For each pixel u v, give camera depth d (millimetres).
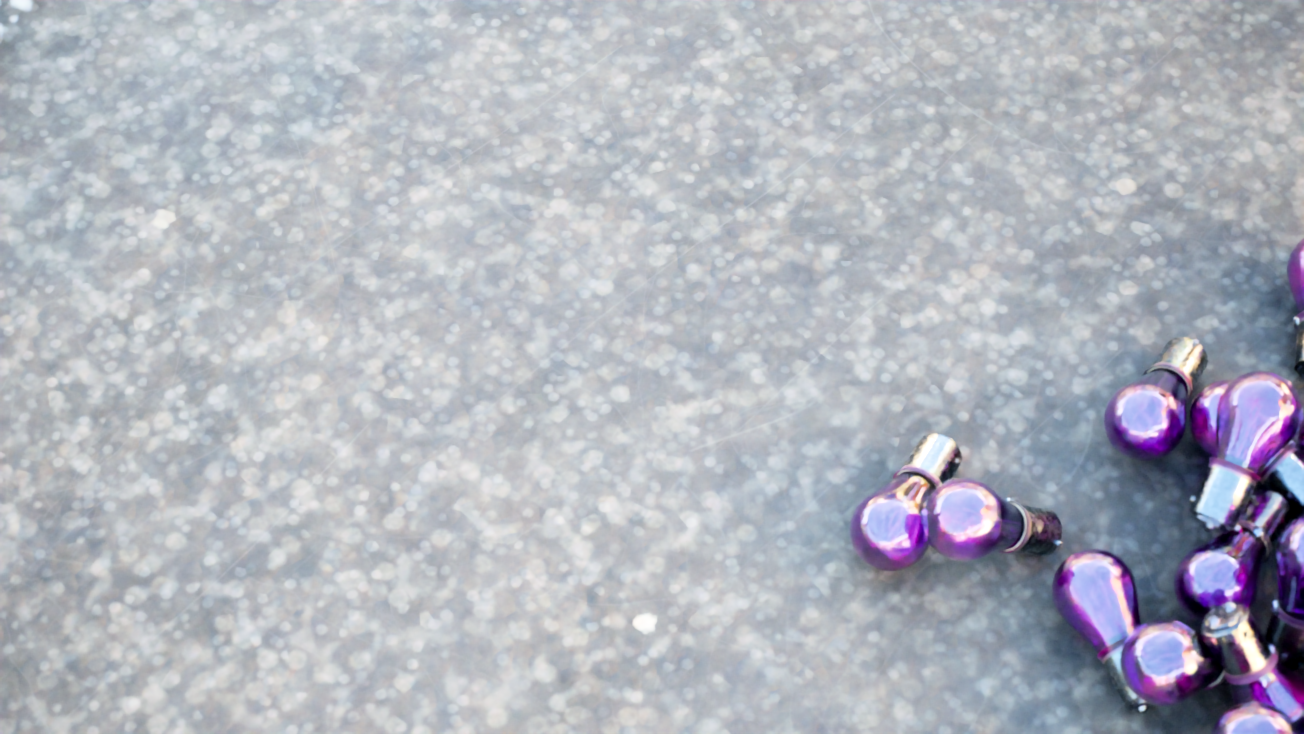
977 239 891
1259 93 922
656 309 878
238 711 802
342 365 869
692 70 933
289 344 874
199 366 870
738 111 922
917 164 908
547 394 861
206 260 893
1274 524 813
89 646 815
